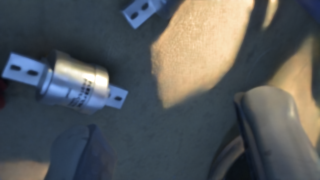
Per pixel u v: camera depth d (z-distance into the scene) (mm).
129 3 155
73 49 164
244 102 65
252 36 227
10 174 176
